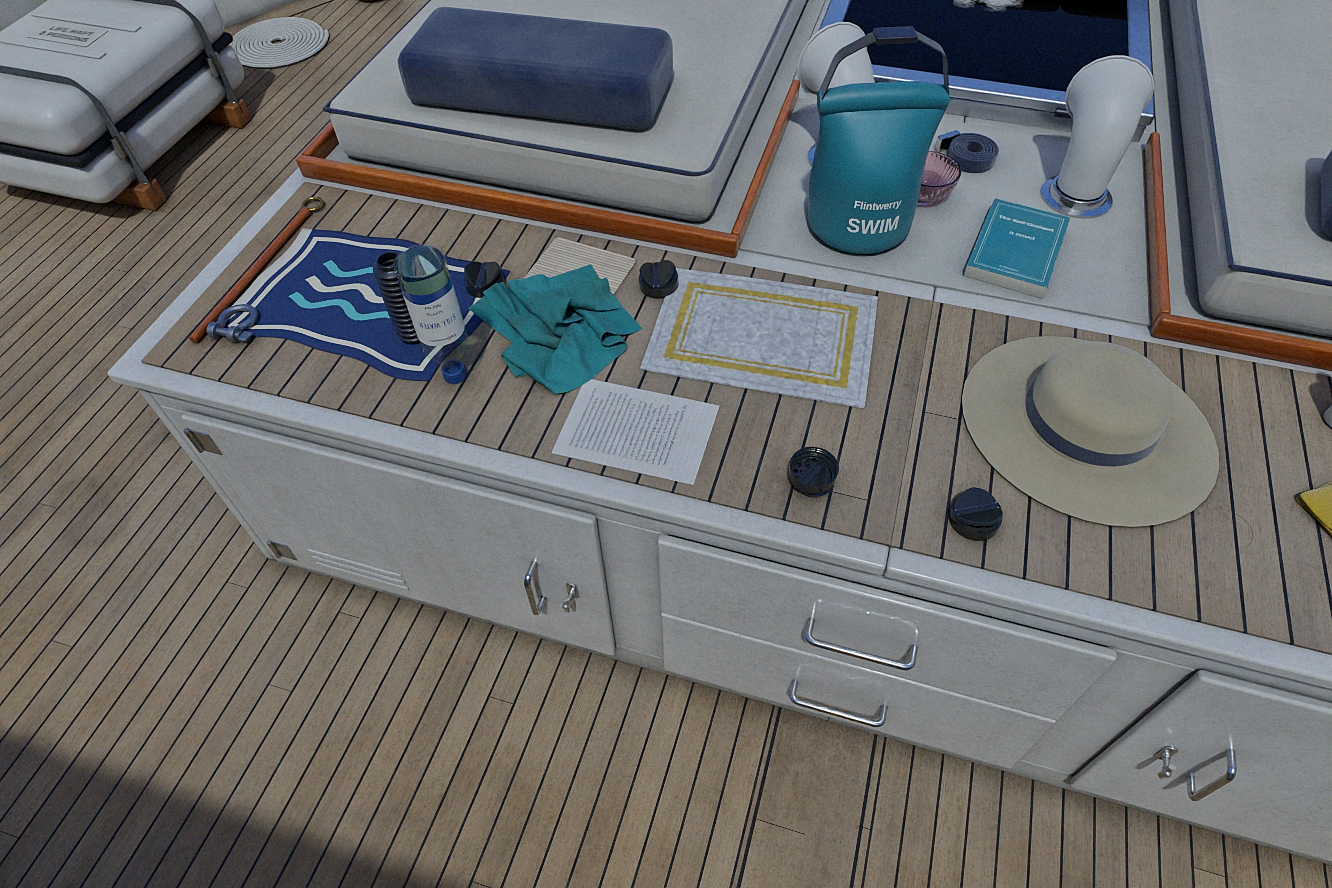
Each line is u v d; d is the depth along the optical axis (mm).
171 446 2014
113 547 1850
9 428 2054
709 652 1475
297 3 3307
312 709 1627
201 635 1723
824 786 1527
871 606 1195
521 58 1467
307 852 1476
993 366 1310
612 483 1206
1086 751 1382
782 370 1318
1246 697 1094
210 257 2419
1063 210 1537
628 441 1243
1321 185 1354
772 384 1301
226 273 1477
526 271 1468
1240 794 1300
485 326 1390
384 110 1561
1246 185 1388
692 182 1456
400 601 1762
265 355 1358
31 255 2436
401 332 1346
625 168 1476
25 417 2074
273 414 1294
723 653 1461
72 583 1798
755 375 1312
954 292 1428
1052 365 1197
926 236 1508
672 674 1648
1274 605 1073
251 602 1765
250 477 1480
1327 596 1079
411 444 1253
